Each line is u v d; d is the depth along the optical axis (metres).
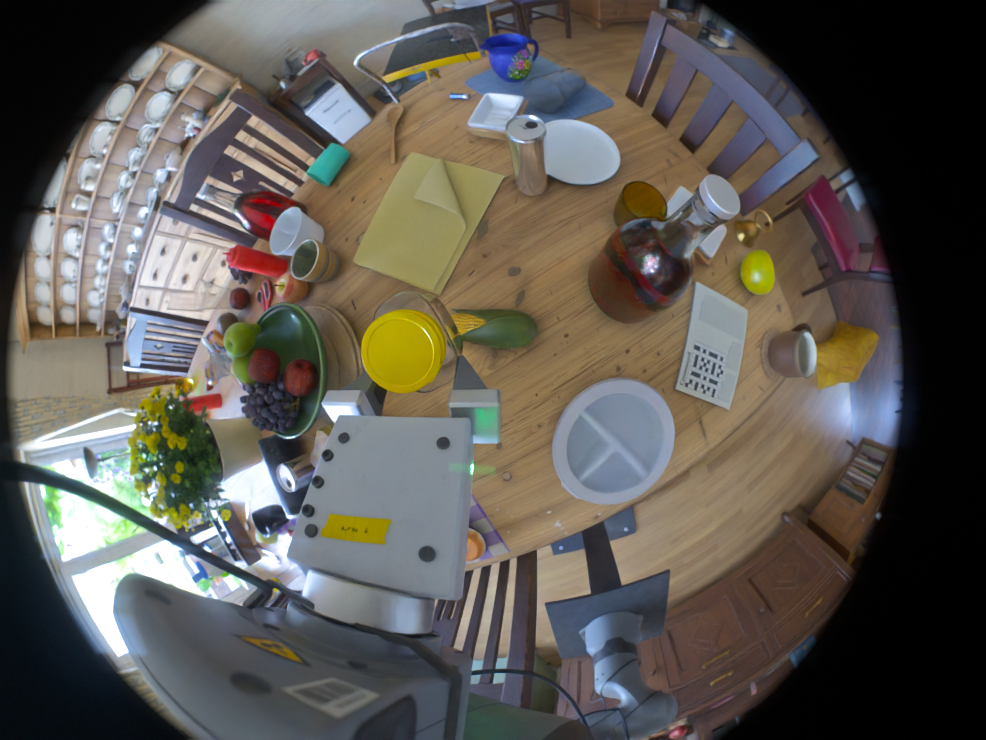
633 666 0.273
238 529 0.775
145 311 0.556
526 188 0.380
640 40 0.572
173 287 1.349
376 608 0.064
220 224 0.553
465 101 0.417
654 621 0.415
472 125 0.378
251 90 0.674
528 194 0.397
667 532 0.979
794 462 0.659
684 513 0.949
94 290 0.767
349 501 0.102
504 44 0.286
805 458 0.614
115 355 1.281
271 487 0.677
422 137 0.456
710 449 0.336
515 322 0.378
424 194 0.436
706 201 0.109
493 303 0.443
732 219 0.277
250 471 0.713
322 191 0.545
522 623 0.329
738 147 0.182
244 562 0.719
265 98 0.802
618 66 0.752
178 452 0.397
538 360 0.428
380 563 0.082
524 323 0.378
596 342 0.397
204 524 0.968
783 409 0.713
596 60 0.792
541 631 1.214
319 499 0.103
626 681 0.236
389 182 0.486
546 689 0.897
